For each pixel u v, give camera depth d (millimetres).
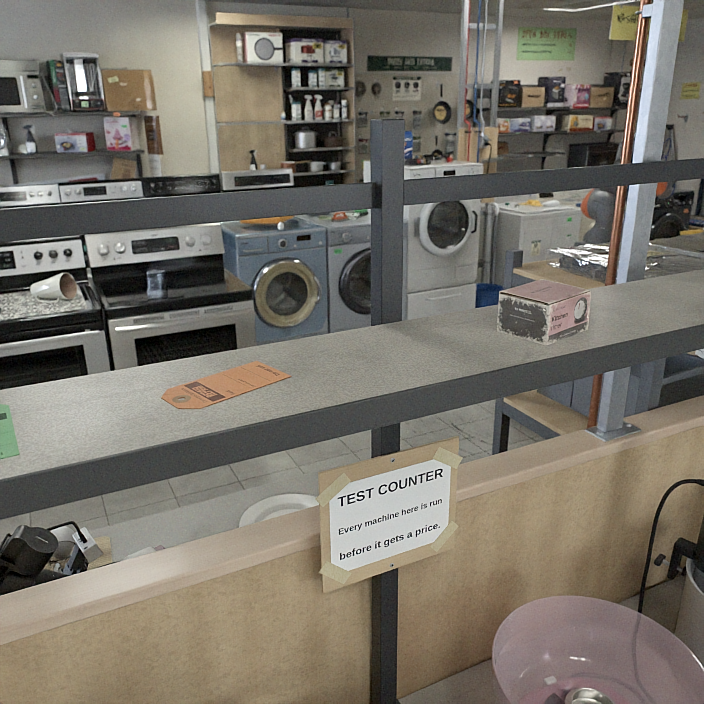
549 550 1175
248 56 6913
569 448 1140
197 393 628
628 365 752
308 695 1023
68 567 1157
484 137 5575
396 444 889
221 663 928
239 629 923
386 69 7943
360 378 658
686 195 6407
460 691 1118
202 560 875
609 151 9330
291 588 941
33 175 6665
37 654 799
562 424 1554
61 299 3359
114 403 612
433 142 8515
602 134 9734
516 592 1170
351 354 721
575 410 1618
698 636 1062
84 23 6453
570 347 731
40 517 3159
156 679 887
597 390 1211
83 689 842
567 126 8910
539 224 5723
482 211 5884
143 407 603
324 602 977
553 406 1645
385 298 810
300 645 983
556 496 1137
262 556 895
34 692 813
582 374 723
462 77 5386
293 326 4987
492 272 5898
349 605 1001
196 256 3927
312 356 718
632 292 934
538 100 8571
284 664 981
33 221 628
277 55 7028
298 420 580
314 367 688
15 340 3091
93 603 806
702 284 968
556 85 8619
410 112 8242
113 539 1502
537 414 1605
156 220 678
